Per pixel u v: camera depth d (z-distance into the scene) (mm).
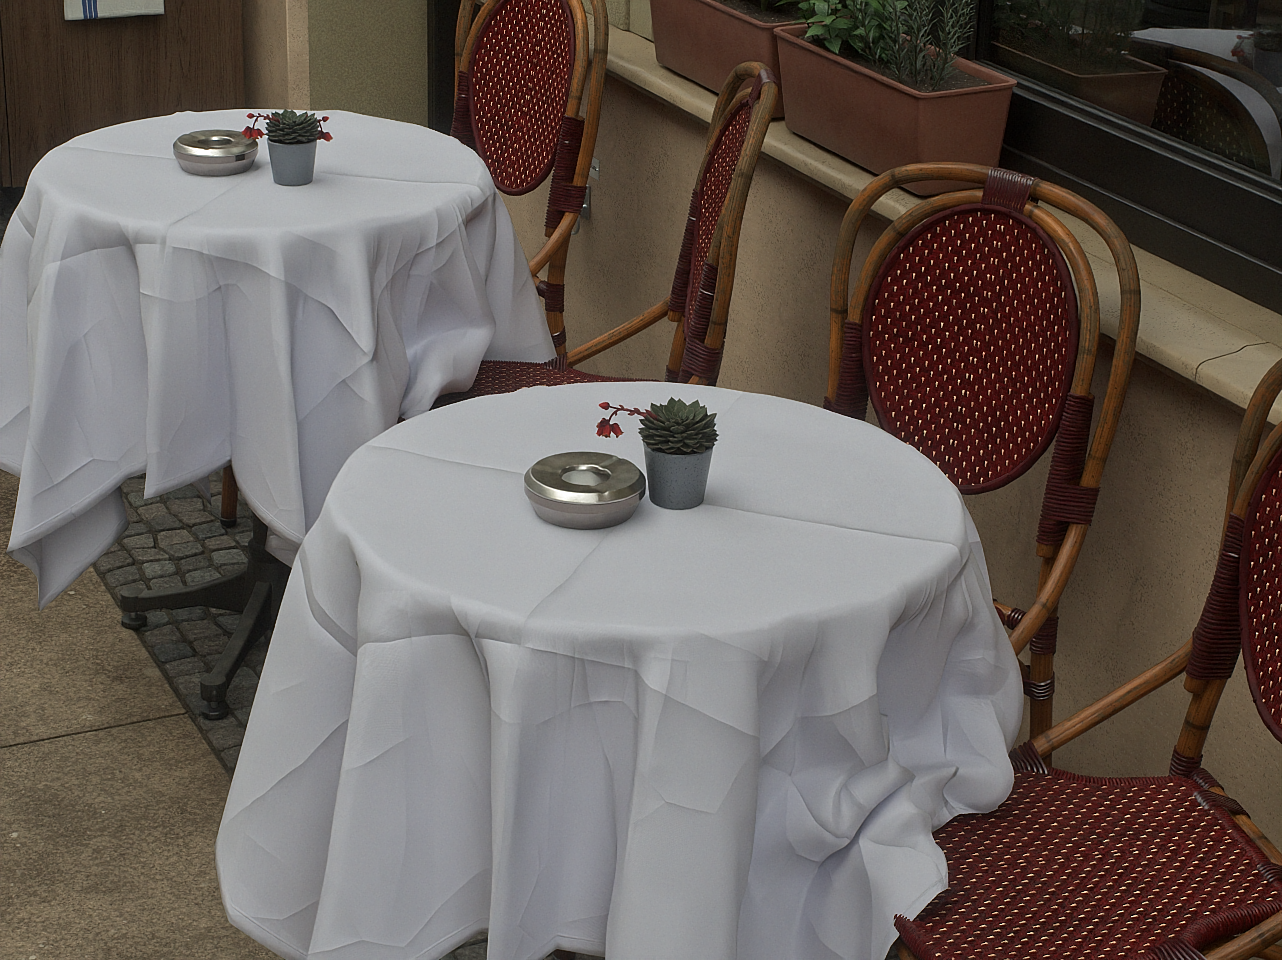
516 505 2440
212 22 5680
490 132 4079
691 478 2424
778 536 2389
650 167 3995
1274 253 2850
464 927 2395
